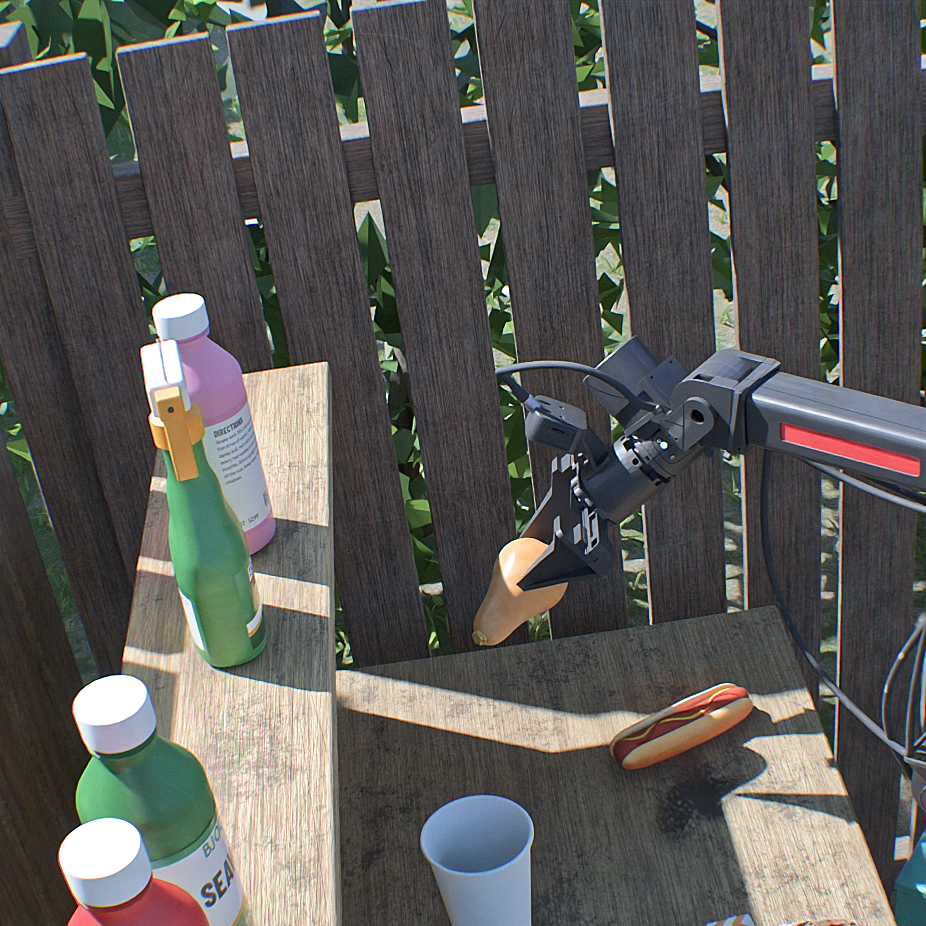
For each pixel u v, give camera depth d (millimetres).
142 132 1465
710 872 1332
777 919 1275
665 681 1557
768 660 1563
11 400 2559
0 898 1247
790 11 1456
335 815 937
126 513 1686
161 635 1107
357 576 1756
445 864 1268
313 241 1543
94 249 1524
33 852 1368
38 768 1443
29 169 1474
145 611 1134
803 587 1818
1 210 1514
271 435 1329
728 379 1259
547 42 1454
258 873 897
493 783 1463
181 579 1034
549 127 1499
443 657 1633
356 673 1627
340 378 1625
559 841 1388
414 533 3172
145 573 1176
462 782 1469
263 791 958
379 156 1501
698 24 2574
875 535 1785
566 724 1522
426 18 1433
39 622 1519
